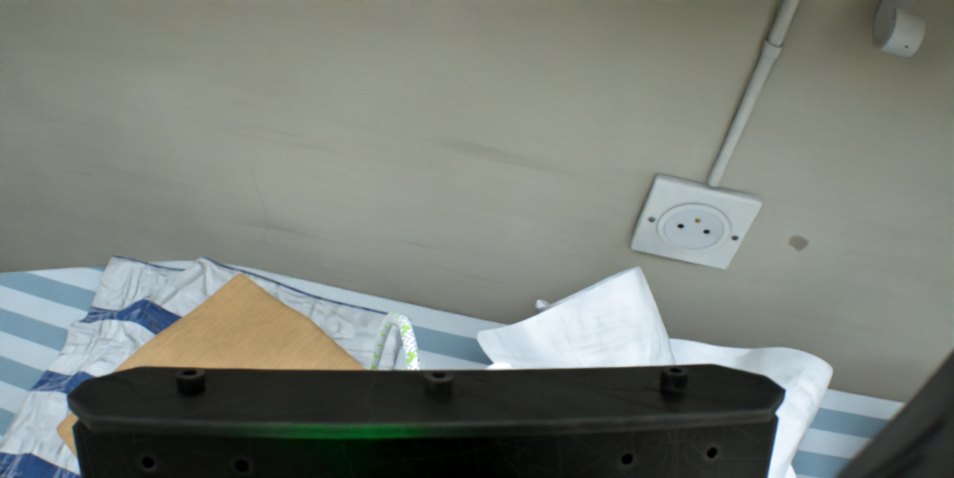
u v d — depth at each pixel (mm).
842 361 612
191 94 513
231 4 435
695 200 480
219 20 448
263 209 616
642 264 563
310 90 486
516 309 657
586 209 526
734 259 533
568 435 100
